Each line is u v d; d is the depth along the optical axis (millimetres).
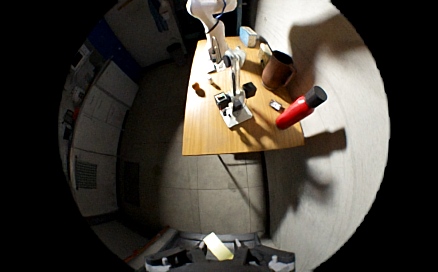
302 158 399
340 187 169
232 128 411
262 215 817
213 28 358
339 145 201
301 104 233
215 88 492
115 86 1008
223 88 488
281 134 386
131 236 477
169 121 1268
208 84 506
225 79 509
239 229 781
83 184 342
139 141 1204
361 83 93
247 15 735
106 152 881
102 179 698
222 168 1024
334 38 118
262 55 475
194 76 539
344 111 176
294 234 327
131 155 1140
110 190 772
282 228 471
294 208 406
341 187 165
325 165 257
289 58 320
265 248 57
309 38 222
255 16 578
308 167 353
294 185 445
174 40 1327
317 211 240
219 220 834
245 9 718
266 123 408
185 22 2408
